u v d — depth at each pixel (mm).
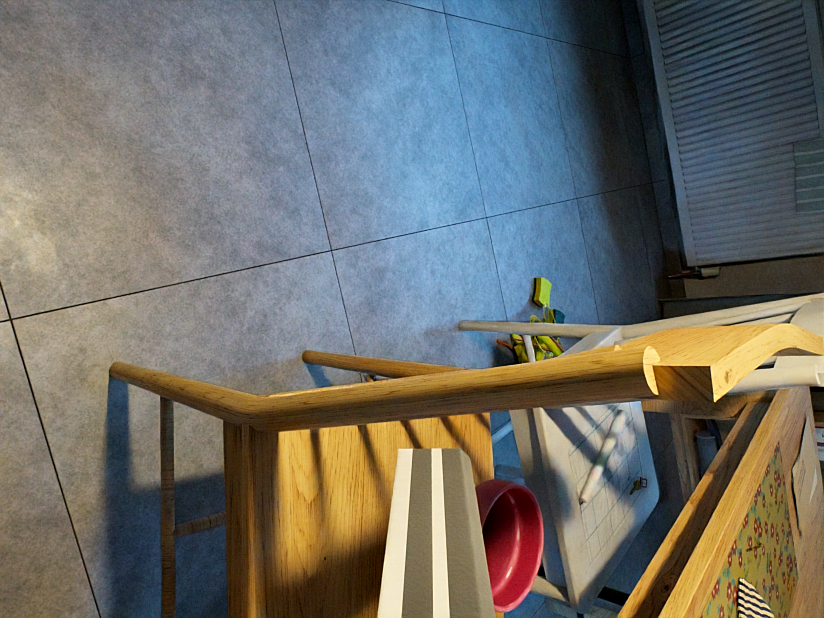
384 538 657
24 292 794
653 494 1243
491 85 1719
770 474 848
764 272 2424
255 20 1116
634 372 278
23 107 811
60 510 803
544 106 1951
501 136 1734
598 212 2196
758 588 749
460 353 1498
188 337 963
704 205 2430
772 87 2169
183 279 966
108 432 858
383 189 1339
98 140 883
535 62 1933
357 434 640
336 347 1196
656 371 282
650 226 2593
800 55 2083
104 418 856
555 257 1915
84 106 872
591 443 1046
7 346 774
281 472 564
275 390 1079
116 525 855
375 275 1297
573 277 1997
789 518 920
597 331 1227
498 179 1701
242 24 1093
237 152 1063
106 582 838
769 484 839
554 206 1941
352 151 1277
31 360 793
